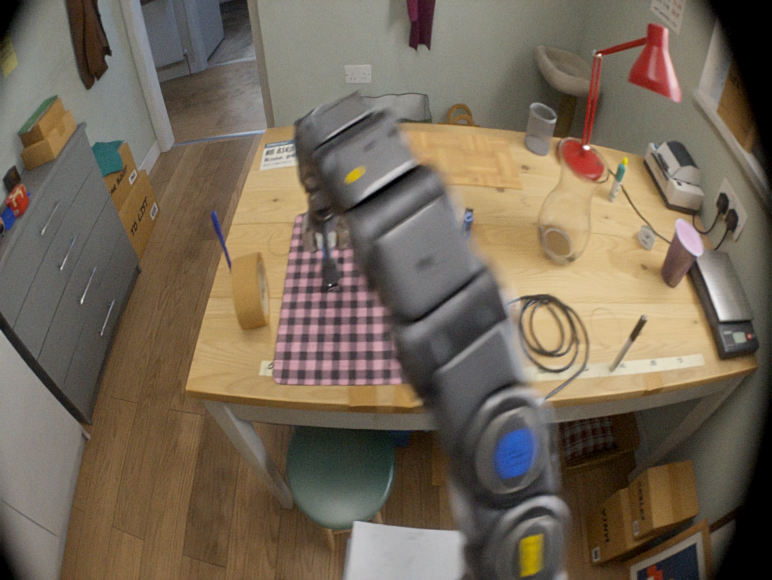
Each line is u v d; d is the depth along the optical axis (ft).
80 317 4.297
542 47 5.102
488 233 2.650
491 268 0.636
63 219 3.856
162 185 7.390
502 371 0.607
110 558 3.496
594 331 2.171
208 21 10.603
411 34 5.505
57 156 3.652
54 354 3.697
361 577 1.779
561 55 5.141
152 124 7.645
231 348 2.233
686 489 2.496
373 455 2.865
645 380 1.941
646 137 3.752
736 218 2.139
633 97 3.927
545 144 3.079
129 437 4.431
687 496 2.455
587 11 4.777
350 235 0.707
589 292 2.338
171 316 5.513
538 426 0.592
